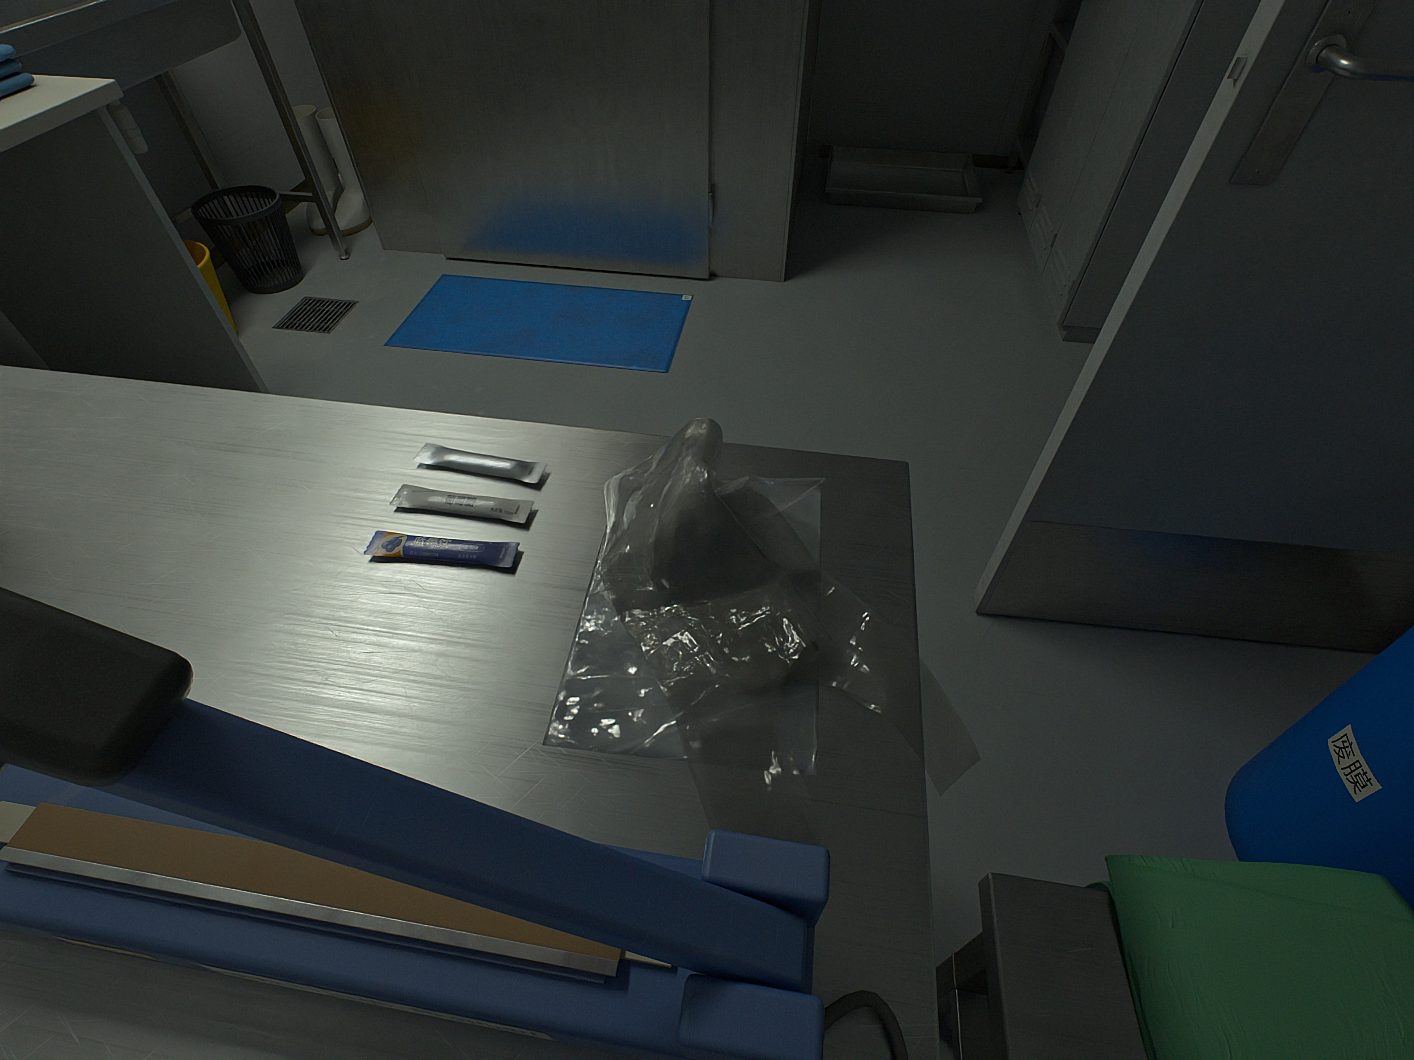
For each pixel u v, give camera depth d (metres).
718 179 2.192
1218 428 1.063
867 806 0.418
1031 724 1.313
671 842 0.404
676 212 2.249
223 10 1.917
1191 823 1.192
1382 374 0.965
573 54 1.961
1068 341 2.172
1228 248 0.867
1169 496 1.174
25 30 1.429
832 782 0.428
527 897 0.243
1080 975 0.650
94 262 1.643
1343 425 1.032
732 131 2.083
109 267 1.647
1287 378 0.987
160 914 0.326
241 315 2.262
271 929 0.322
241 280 2.333
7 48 1.271
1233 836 1.166
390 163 2.320
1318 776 0.996
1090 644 1.432
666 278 2.429
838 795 0.422
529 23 1.922
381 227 2.500
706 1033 0.258
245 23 1.981
